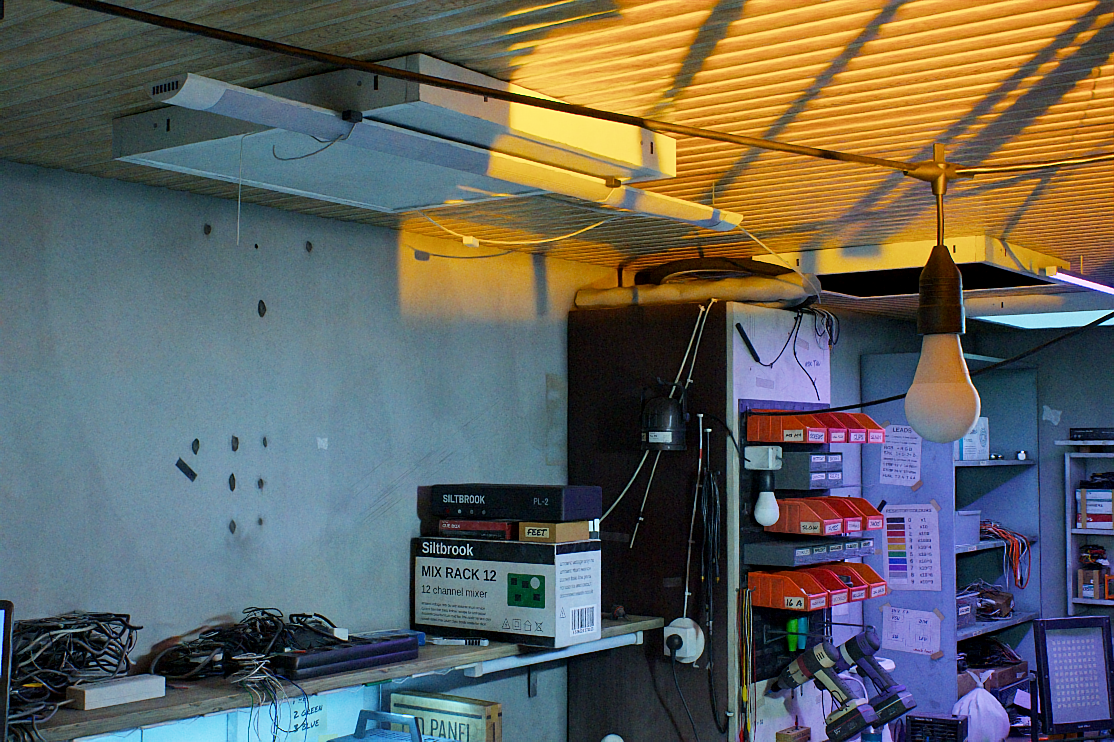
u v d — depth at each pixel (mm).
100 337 2524
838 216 2954
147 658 2584
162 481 2622
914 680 4906
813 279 3333
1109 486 5554
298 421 2898
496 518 3034
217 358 2735
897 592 4957
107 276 2539
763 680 3429
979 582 5699
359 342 3047
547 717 3540
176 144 1984
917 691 4898
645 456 3483
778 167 2437
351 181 2266
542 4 1541
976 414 1333
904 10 1557
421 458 3194
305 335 2921
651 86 1886
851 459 5000
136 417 2580
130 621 2556
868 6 1543
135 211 2592
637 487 3503
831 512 3433
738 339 3381
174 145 1987
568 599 2950
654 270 3552
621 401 3543
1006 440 5659
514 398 3472
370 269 3081
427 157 1937
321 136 1802
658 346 3484
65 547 2454
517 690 3447
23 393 2398
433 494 3136
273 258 2857
